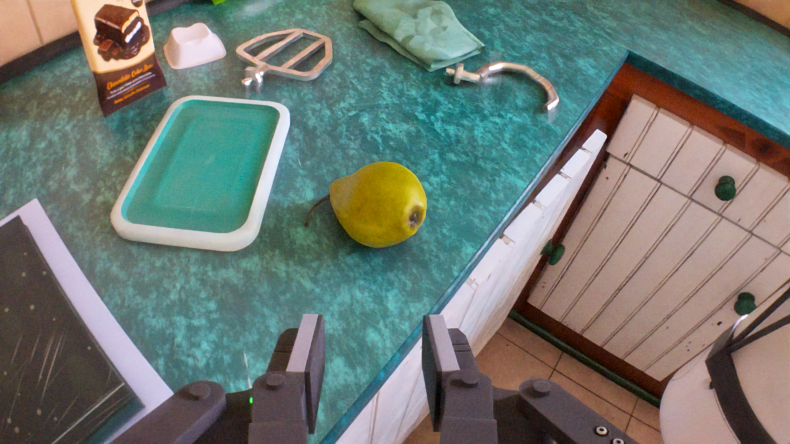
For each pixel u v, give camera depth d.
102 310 0.261
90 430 0.194
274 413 0.093
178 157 0.372
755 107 0.663
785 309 0.236
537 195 0.565
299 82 0.492
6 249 0.254
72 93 0.411
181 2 0.575
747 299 0.787
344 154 0.424
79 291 0.265
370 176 0.330
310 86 0.490
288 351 0.128
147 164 0.356
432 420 0.124
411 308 0.322
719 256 0.807
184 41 0.473
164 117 0.397
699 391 0.270
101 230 0.310
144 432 0.078
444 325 0.145
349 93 0.493
